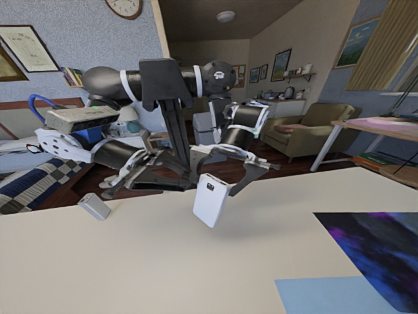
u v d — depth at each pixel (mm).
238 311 232
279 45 2623
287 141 1712
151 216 421
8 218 449
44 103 1599
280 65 2687
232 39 3445
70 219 429
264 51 3080
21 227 413
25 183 965
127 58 1475
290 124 2121
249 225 374
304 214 394
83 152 191
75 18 1247
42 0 1160
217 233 358
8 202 853
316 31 1922
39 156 1304
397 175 897
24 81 1476
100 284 276
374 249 302
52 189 1140
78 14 1235
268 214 402
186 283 269
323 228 353
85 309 245
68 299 259
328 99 1942
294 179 541
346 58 1644
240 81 4090
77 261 318
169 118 464
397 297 233
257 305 237
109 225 401
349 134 1588
